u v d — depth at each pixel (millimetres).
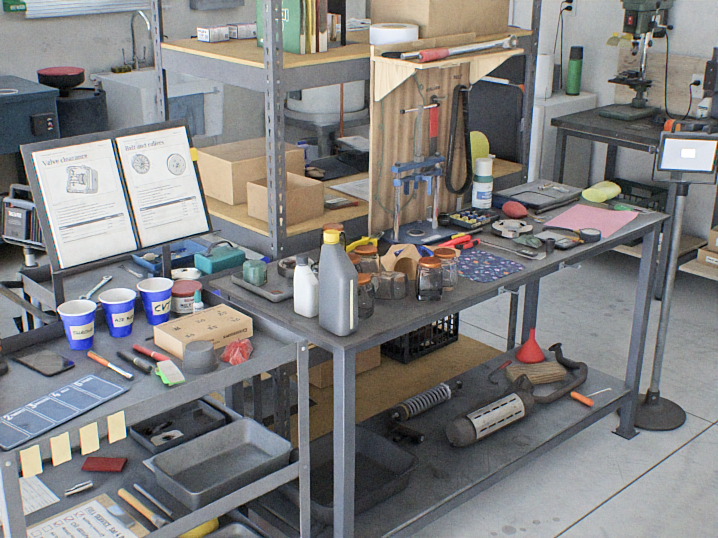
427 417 3181
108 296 2281
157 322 2327
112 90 5408
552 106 4952
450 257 2495
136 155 2200
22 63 5262
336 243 2233
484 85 3665
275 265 2670
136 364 2118
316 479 2830
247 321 2257
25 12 5169
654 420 3515
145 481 2261
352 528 2460
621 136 4534
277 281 2577
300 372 2189
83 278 2750
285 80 2636
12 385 2038
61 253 2077
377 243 2877
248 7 6202
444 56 2657
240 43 2992
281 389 2966
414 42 2822
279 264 2623
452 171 3114
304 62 2668
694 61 4777
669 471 3247
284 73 2627
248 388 3492
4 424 1879
